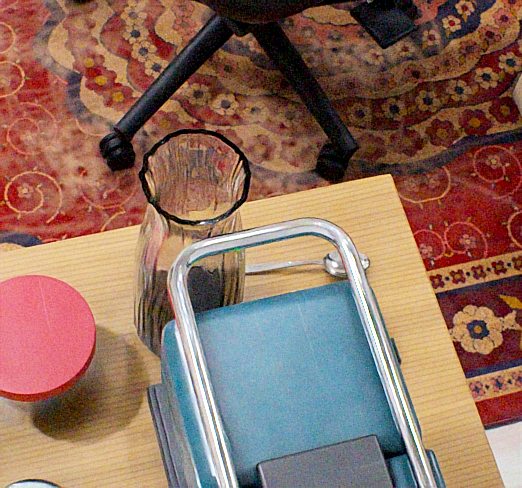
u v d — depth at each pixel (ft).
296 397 2.208
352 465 2.126
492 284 6.457
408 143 6.819
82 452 2.858
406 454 2.139
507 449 6.068
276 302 2.296
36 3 7.069
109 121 6.742
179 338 2.248
